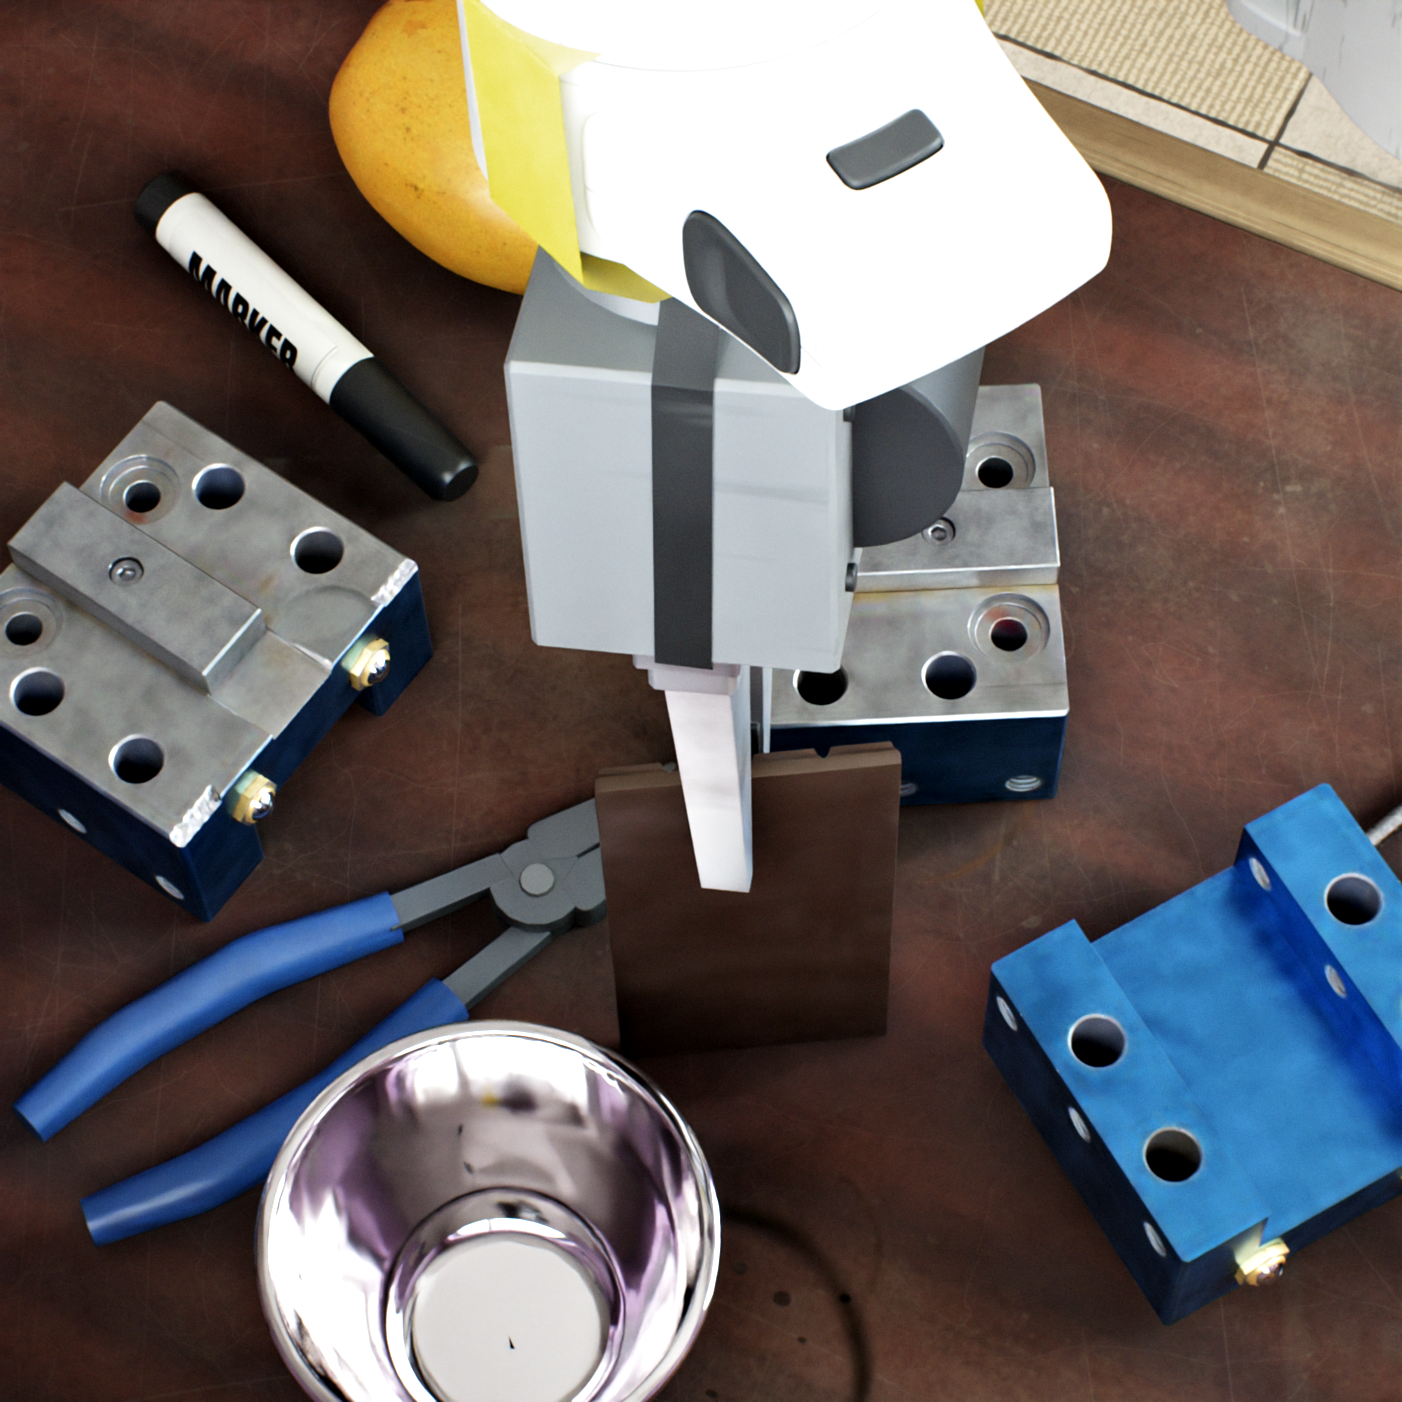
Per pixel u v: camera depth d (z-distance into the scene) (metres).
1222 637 1.045
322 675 0.989
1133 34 1.767
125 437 1.019
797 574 0.745
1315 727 1.032
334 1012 1.001
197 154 1.122
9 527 1.067
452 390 1.085
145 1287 0.968
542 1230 0.963
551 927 1.001
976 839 1.019
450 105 1.053
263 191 1.116
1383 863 0.945
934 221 0.662
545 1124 0.943
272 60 1.136
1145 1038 0.925
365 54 1.066
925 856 1.017
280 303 1.076
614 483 0.735
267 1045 0.997
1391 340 1.086
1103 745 1.031
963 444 0.747
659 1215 0.933
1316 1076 0.946
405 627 1.017
